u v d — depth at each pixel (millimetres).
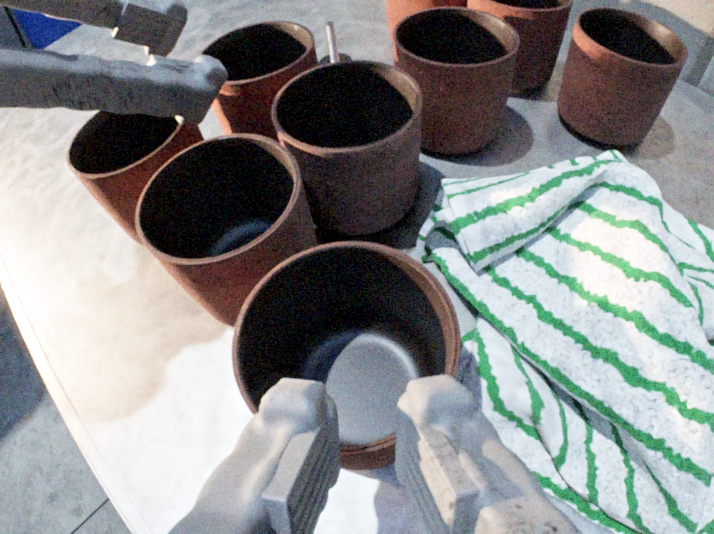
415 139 221
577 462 166
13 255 297
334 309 208
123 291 266
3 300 1383
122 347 243
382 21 423
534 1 320
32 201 330
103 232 298
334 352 217
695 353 132
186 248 237
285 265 167
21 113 423
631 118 259
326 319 213
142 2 214
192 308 254
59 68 145
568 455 165
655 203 171
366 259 175
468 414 102
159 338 244
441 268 236
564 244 196
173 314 253
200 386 226
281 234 184
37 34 990
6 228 316
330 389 207
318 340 218
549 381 195
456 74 236
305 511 89
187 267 175
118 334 249
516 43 242
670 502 133
